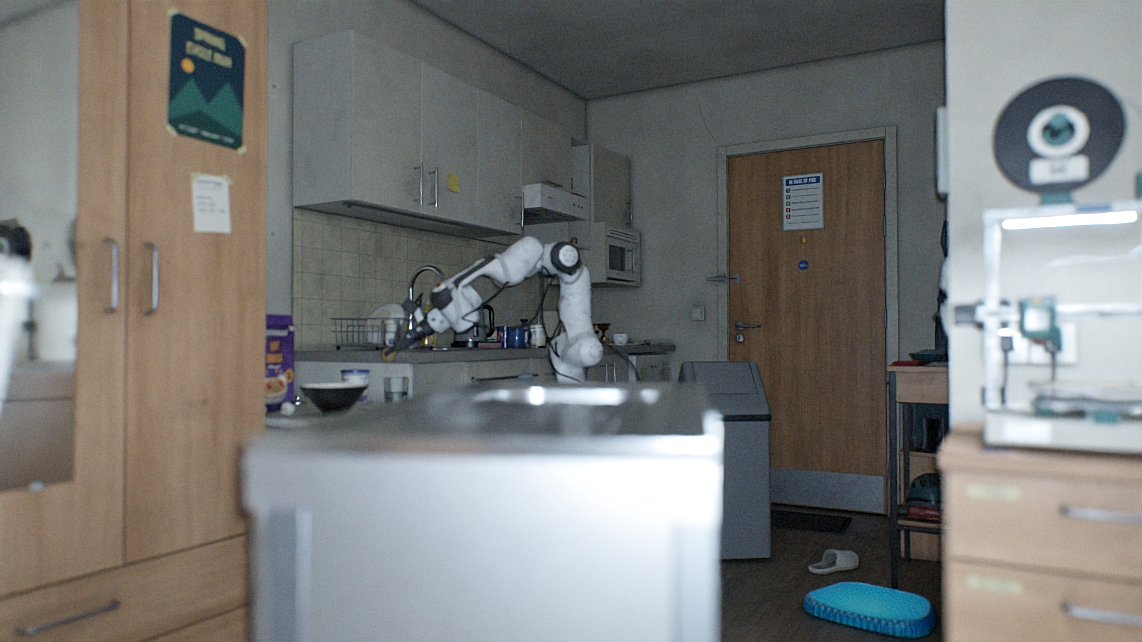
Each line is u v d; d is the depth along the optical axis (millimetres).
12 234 1542
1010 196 1662
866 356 4158
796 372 4338
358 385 2286
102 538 1694
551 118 4631
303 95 2909
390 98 2956
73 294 1642
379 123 2902
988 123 1685
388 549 811
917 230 4043
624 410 1183
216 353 1944
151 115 1802
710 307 4590
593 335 2601
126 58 1752
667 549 768
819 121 4297
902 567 3204
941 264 3985
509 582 791
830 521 3968
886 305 4111
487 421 1040
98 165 1695
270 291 2839
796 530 3810
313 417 2146
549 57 4246
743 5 3580
